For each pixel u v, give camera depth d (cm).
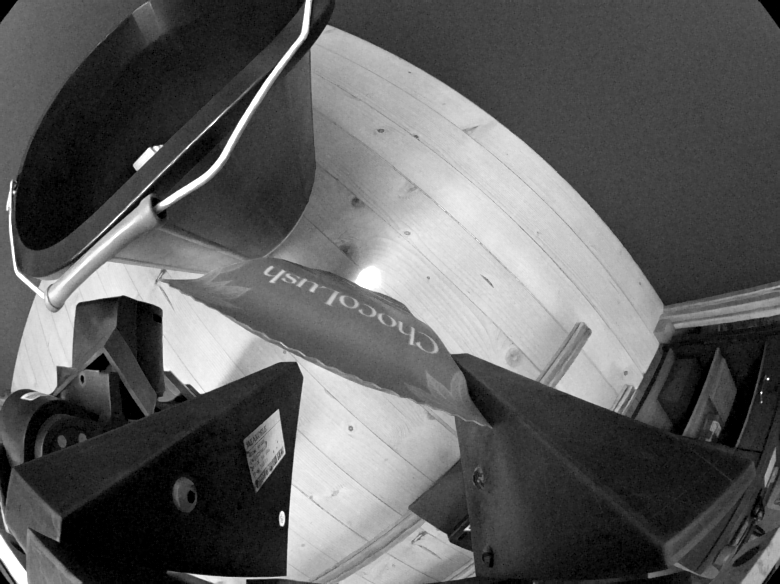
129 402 13.1
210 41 22.4
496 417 5.5
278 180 22.7
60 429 6.2
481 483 6.1
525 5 19.7
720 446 47.2
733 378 70.6
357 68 41.0
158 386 15.5
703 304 27.3
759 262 15.0
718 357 74.8
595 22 15.6
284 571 5.7
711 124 13.0
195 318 34.9
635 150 24.8
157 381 15.5
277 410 8.0
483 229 37.4
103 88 17.1
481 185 38.3
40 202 12.8
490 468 5.7
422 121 39.6
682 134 17.4
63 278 8.6
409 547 31.4
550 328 35.9
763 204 11.3
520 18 21.8
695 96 12.6
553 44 22.1
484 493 5.9
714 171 16.2
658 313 36.7
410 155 38.7
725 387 69.8
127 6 15.8
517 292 36.5
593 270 37.2
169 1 14.5
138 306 14.9
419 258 36.7
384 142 38.9
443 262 36.7
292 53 10.3
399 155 38.6
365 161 38.4
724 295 22.9
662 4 7.6
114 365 11.2
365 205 37.5
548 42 22.3
